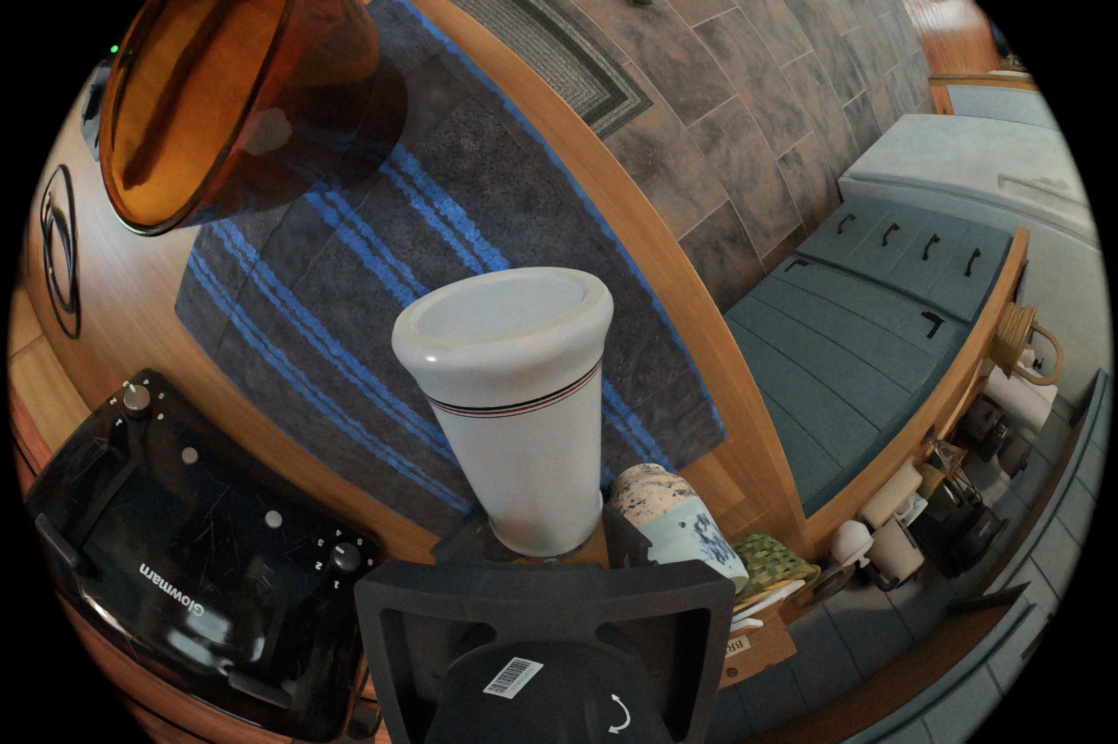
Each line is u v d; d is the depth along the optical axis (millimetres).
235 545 113
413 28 75
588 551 274
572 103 763
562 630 58
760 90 746
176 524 83
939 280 437
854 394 542
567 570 85
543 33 627
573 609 60
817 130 817
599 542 267
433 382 80
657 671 66
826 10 477
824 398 602
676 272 151
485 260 133
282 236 109
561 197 124
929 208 528
